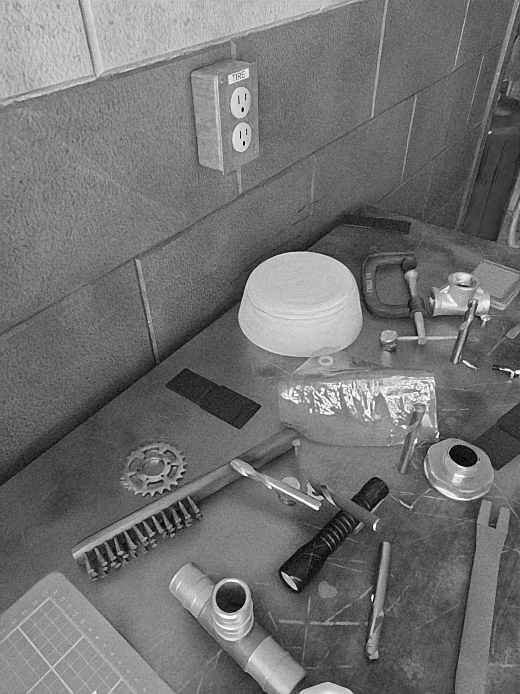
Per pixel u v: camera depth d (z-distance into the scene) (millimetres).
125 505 544
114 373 687
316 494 551
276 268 755
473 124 1525
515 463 579
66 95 487
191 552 505
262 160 768
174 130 609
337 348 717
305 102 800
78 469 578
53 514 538
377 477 541
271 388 668
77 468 579
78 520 532
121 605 469
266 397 656
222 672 429
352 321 721
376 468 575
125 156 567
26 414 595
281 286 722
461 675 422
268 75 706
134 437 611
